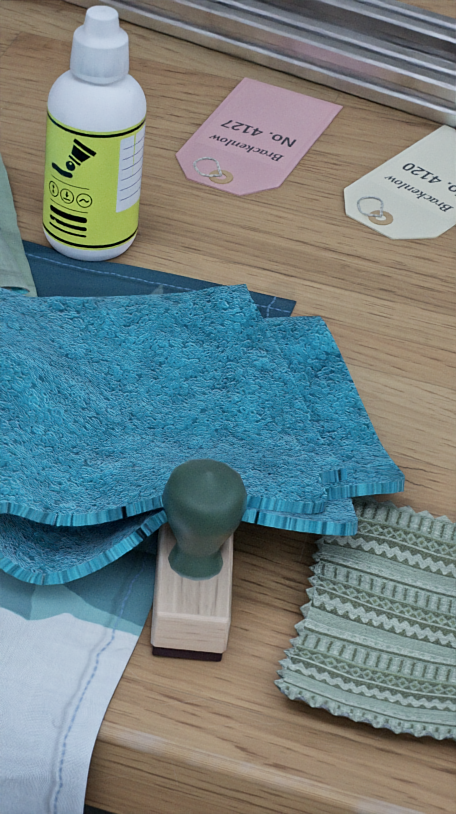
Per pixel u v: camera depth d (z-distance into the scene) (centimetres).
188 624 63.8
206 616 63.7
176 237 82.8
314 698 62.8
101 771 63.6
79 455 67.6
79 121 76.8
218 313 76.1
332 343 76.3
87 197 78.7
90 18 75.8
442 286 81.6
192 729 62.8
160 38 94.9
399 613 66.7
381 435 74.3
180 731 62.7
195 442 70.0
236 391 72.8
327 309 79.9
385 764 62.3
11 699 63.2
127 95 77.3
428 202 86.0
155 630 64.1
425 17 94.3
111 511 64.7
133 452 68.6
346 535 66.0
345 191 86.2
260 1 96.6
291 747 62.6
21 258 80.2
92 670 64.2
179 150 87.6
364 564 68.2
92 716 62.8
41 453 66.6
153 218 83.7
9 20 95.1
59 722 62.8
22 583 66.9
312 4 95.2
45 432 67.5
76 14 96.0
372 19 94.2
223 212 84.4
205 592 64.5
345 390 74.7
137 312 75.7
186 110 90.3
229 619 63.8
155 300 76.4
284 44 92.4
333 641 65.6
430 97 90.8
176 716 63.2
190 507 62.5
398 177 87.3
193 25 94.4
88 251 80.2
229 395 72.6
